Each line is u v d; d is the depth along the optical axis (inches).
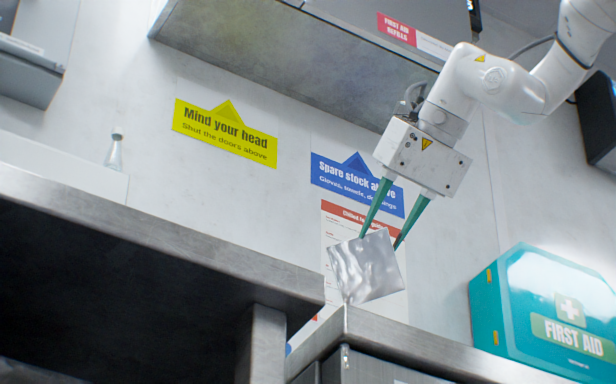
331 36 90.89
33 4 79.81
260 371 42.86
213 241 43.72
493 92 61.89
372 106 97.19
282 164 91.06
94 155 80.95
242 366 43.53
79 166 74.44
